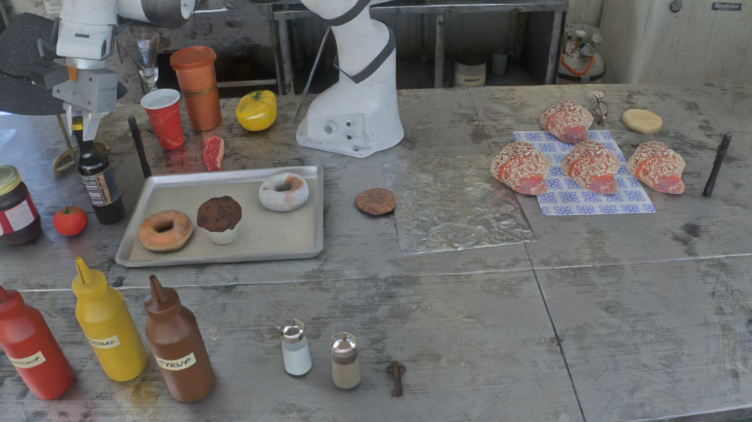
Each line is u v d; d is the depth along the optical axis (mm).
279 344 822
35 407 740
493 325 838
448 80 3064
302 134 1244
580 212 1028
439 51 2630
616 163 1090
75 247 992
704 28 2565
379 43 1076
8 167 965
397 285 906
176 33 2504
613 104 1333
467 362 790
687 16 2528
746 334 801
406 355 802
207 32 2510
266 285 913
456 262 942
